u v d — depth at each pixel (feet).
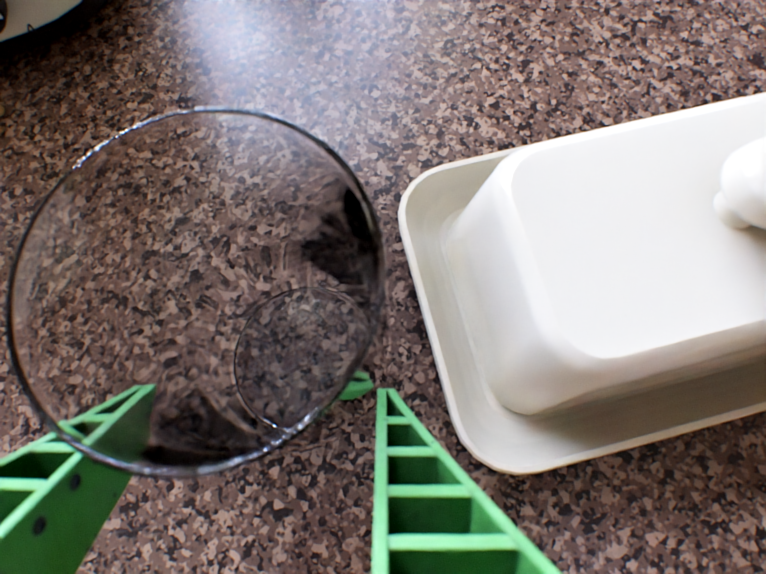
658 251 0.402
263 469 0.556
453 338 0.560
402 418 0.337
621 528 0.522
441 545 0.225
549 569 0.210
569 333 0.385
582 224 0.412
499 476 0.544
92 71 0.736
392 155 0.670
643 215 0.412
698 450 0.542
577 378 0.397
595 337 0.383
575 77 0.696
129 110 0.711
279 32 0.742
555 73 0.699
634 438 0.494
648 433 0.496
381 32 0.734
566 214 0.415
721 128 0.434
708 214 0.410
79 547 0.285
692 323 0.383
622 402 0.541
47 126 0.709
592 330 0.385
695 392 0.535
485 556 0.226
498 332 0.484
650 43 0.709
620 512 0.527
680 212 0.412
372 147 0.675
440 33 0.729
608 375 0.385
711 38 0.708
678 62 0.697
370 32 0.735
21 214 0.667
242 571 0.525
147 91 0.720
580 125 0.672
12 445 0.575
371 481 0.548
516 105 0.686
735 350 0.426
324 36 0.736
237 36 0.743
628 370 0.383
